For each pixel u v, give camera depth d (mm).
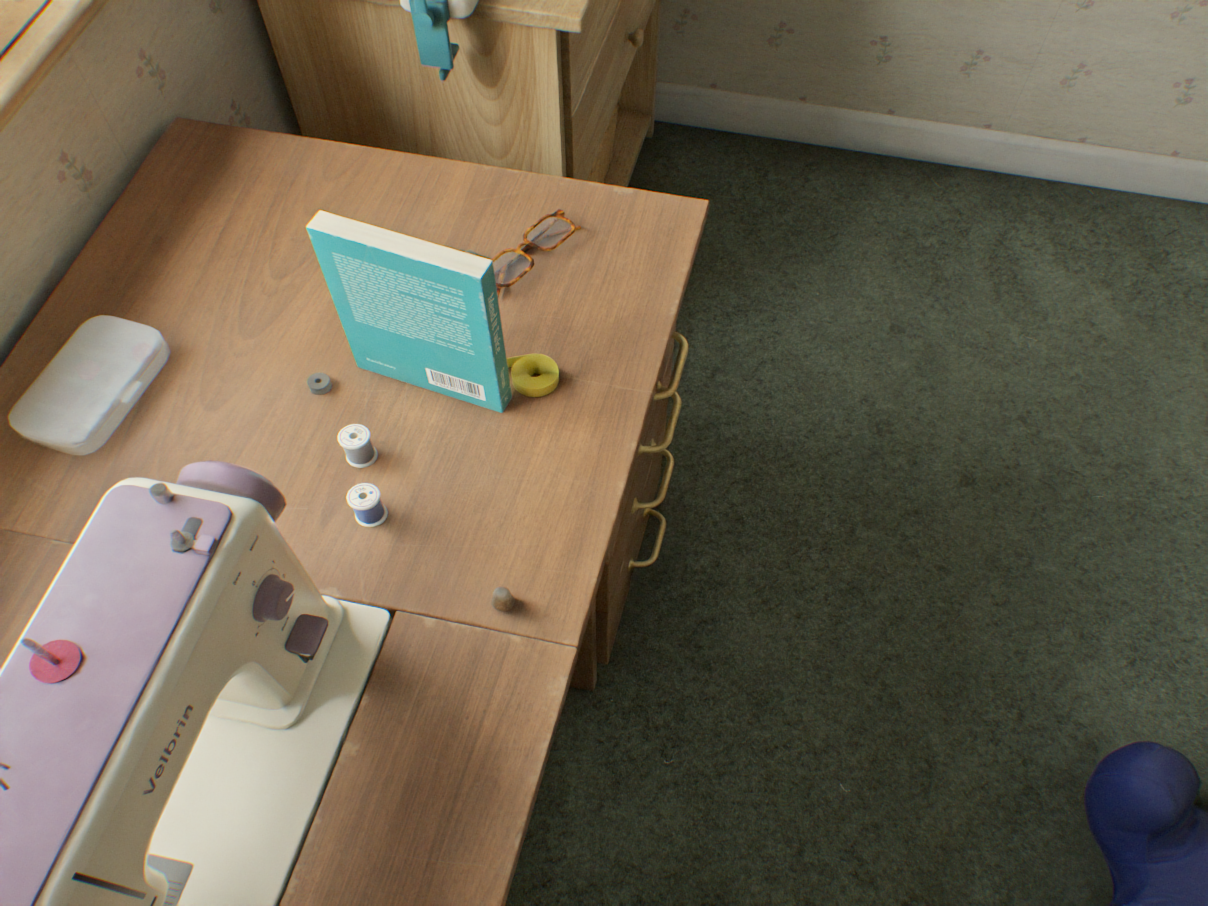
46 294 1131
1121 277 2076
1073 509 1805
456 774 848
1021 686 1641
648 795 1552
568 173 1541
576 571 942
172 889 799
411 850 817
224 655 721
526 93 1393
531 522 967
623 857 1507
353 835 823
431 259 853
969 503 1810
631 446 1010
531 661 898
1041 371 1956
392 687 885
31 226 1084
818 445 1870
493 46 1336
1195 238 2131
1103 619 1700
